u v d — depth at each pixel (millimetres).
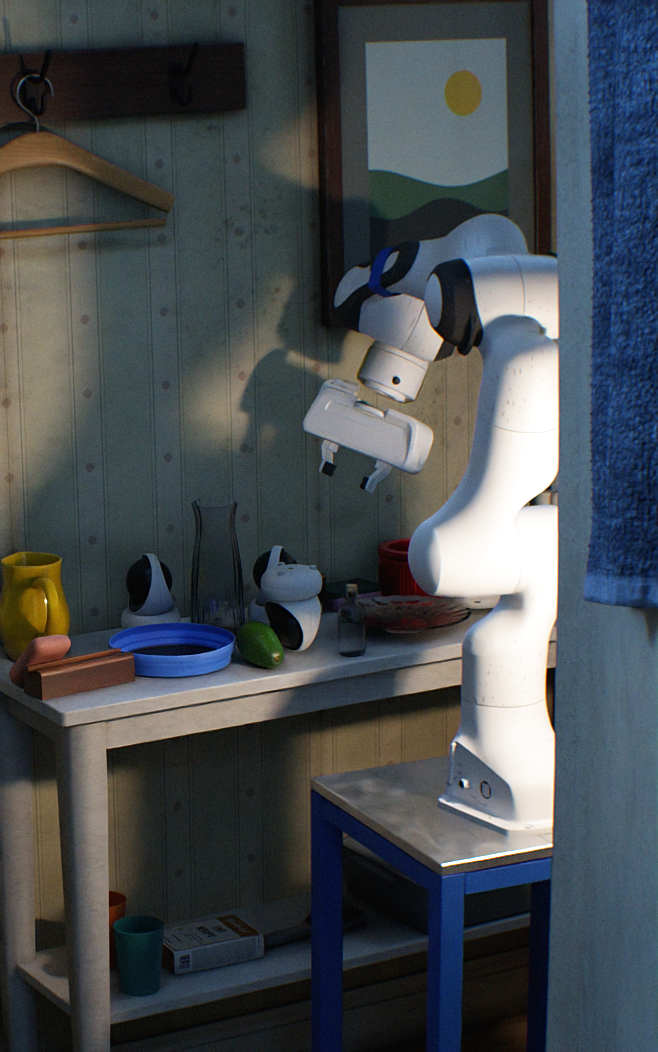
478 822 3334
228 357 3928
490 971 4403
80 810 3596
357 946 3917
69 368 3818
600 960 2458
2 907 3891
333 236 3930
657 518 1869
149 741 3637
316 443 4028
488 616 3385
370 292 3538
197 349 3902
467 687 3371
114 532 3911
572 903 2700
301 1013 4250
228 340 3921
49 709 3556
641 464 1868
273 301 3939
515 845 3252
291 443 4009
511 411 3192
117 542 3917
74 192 3757
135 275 3830
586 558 2592
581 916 2688
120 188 3749
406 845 3285
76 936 3654
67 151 3699
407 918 3980
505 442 3213
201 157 3832
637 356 1851
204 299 3888
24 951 3906
